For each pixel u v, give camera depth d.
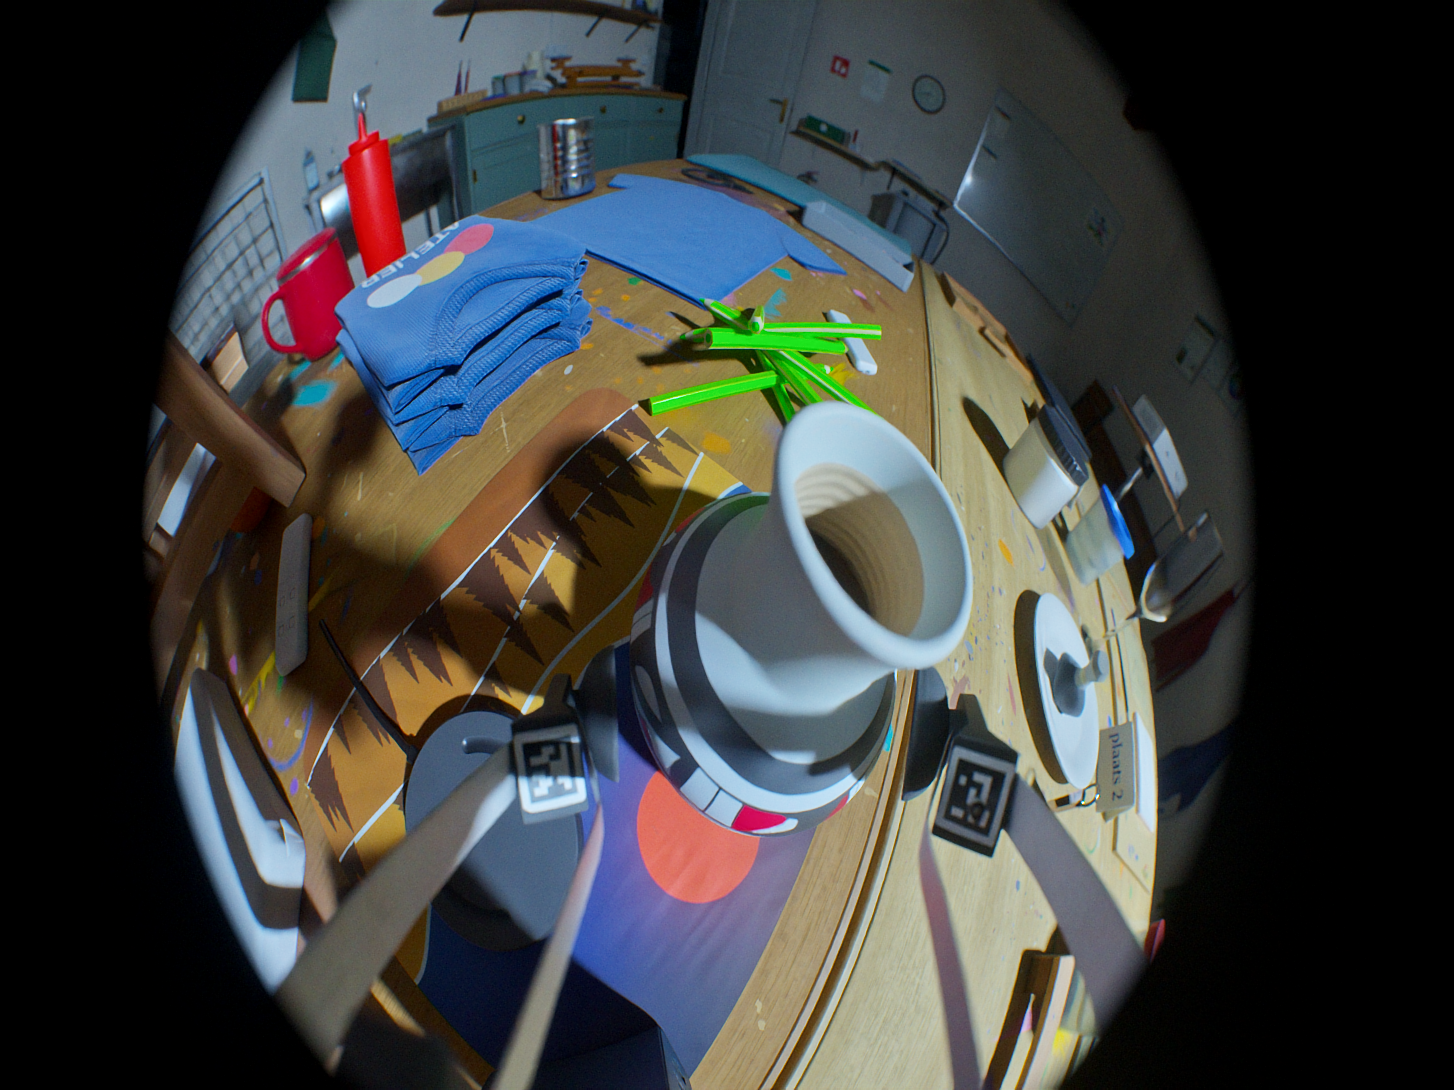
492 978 0.077
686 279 0.334
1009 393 0.502
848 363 0.331
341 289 0.190
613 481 0.200
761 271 0.395
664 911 0.109
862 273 0.525
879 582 0.104
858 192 2.182
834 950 0.108
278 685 0.090
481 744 0.116
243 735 0.060
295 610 0.106
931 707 0.082
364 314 0.152
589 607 0.164
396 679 0.122
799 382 0.238
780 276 0.406
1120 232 0.781
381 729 0.109
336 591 0.129
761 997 0.095
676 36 3.485
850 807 0.142
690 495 0.206
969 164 1.488
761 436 0.245
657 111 1.464
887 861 0.130
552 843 0.105
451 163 0.757
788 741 0.092
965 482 0.290
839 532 0.114
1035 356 1.938
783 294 0.377
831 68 1.602
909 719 0.173
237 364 0.061
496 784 0.065
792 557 0.064
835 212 0.649
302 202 0.405
